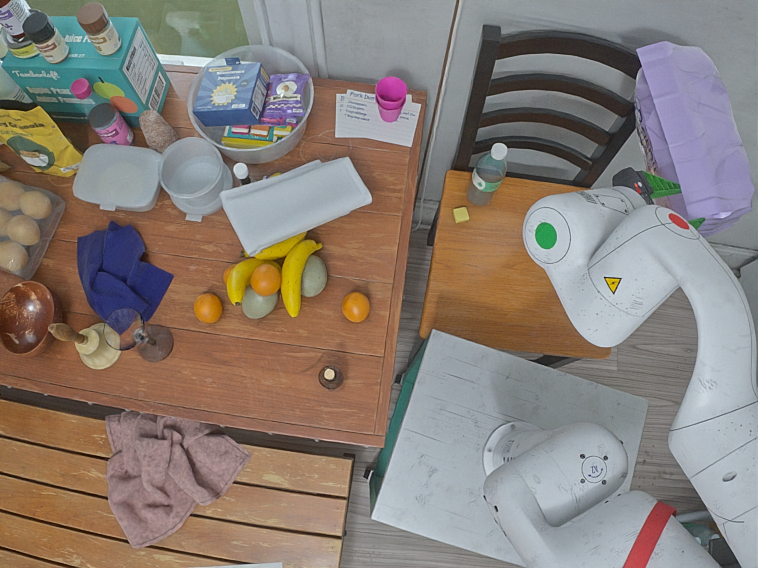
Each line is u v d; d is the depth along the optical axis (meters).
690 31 0.878
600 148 1.139
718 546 1.211
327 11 0.963
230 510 1.128
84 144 1.002
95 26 0.770
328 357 0.914
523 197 1.228
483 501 0.859
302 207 0.892
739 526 0.347
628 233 0.433
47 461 1.128
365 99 1.058
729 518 0.355
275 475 1.155
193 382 0.890
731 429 0.364
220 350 0.907
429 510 0.851
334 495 1.180
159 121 0.920
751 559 0.339
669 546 0.479
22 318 0.881
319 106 1.049
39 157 0.906
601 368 1.747
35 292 0.884
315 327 0.928
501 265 1.179
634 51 0.904
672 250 0.402
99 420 1.163
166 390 0.883
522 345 1.132
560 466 0.582
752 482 0.344
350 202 0.904
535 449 0.618
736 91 1.003
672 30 0.885
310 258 0.915
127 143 0.985
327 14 0.970
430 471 0.868
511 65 1.048
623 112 1.024
